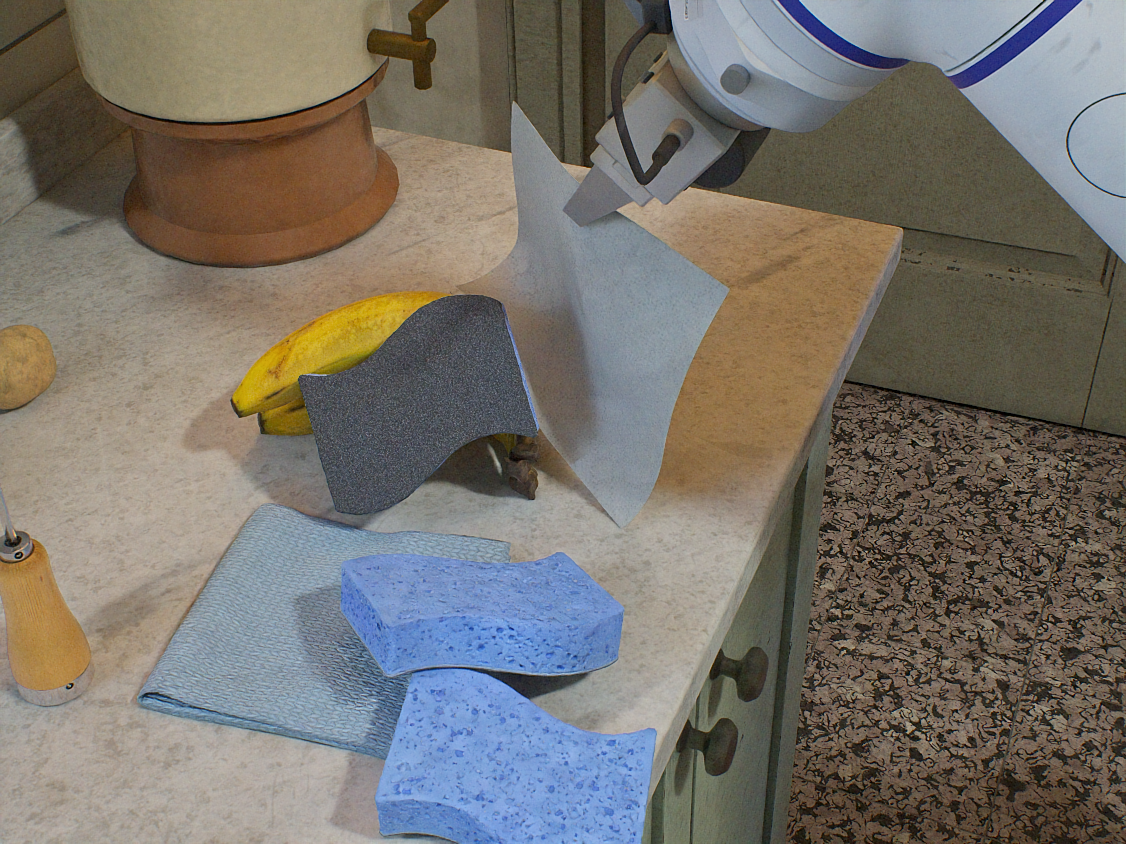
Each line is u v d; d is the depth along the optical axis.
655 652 0.785
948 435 2.292
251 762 0.737
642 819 0.675
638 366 0.798
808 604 1.302
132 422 0.939
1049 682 1.921
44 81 1.153
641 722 0.750
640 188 0.719
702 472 0.892
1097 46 0.570
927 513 2.163
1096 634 1.981
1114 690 1.909
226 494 0.886
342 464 0.828
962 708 1.891
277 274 1.061
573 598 0.751
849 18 0.606
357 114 1.079
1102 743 1.846
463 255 1.075
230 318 1.022
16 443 0.926
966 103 2.056
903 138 2.118
